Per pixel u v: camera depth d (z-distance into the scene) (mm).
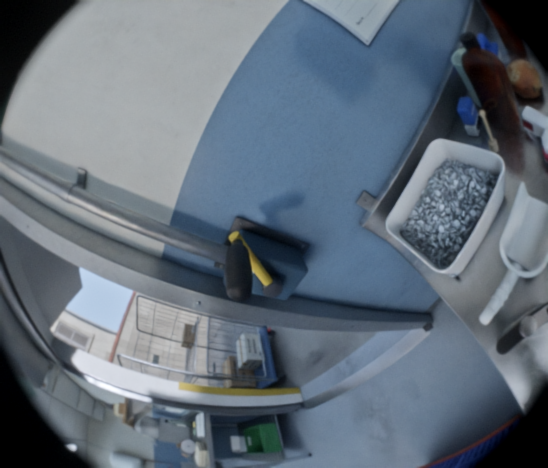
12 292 209
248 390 1259
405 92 284
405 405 694
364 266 495
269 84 251
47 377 413
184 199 313
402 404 713
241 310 389
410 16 187
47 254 774
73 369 585
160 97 221
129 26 133
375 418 786
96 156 230
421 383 701
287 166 324
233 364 1920
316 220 390
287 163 322
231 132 278
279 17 190
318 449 919
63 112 162
